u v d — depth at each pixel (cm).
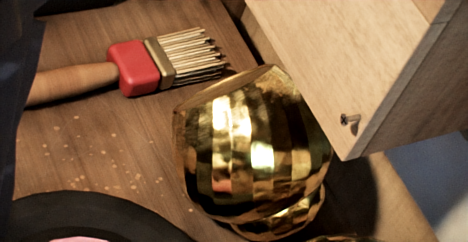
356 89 50.4
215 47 88.1
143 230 66.8
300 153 66.0
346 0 49.6
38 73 76.2
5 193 11.3
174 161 70.6
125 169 75.4
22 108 11.2
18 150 73.4
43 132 75.4
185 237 67.5
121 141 77.2
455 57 48.2
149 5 89.3
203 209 68.8
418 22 44.3
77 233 64.7
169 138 79.0
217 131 65.6
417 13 44.3
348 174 85.0
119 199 68.0
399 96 49.3
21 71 10.8
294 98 67.4
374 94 49.0
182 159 68.2
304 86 55.5
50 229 64.9
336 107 52.7
